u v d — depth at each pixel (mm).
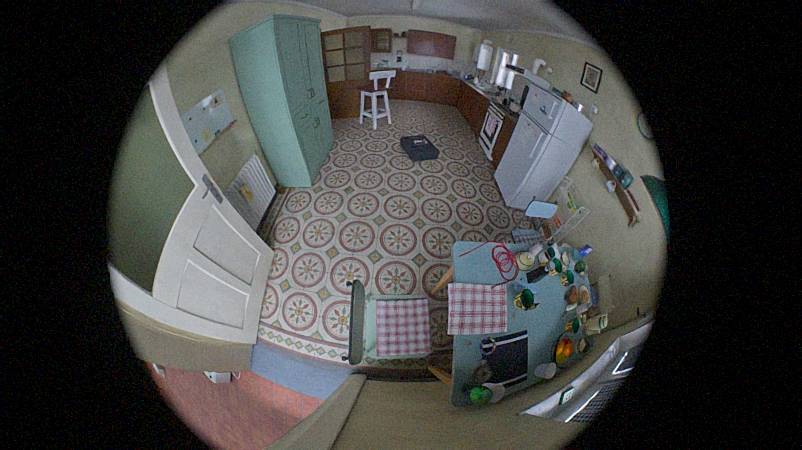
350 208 1937
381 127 3005
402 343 834
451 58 2927
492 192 2144
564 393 202
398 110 3552
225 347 743
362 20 2270
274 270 1522
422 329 878
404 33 2555
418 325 890
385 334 864
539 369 432
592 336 441
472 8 899
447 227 1824
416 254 1658
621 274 483
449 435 253
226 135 1012
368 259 1625
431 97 3884
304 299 1396
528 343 553
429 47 2759
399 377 1069
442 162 2432
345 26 2358
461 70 3328
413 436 275
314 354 1142
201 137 724
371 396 654
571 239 1296
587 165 955
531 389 400
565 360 384
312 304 1378
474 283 744
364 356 1165
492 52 2166
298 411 801
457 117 3547
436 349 1194
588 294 586
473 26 1912
